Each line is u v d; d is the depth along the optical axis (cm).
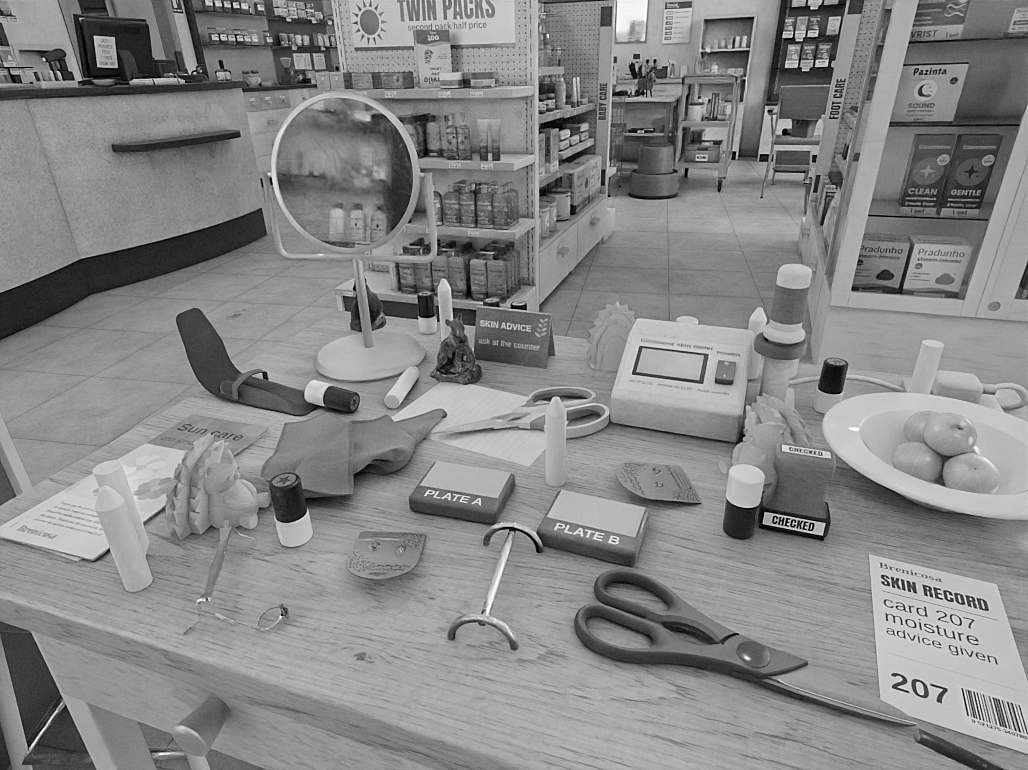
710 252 401.6
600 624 44.1
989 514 47.4
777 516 51.4
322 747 48.0
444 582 47.9
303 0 722.4
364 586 47.8
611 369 79.6
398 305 296.6
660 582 46.0
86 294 346.6
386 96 256.9
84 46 346.4
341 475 58.2
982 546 50.5
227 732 52.0
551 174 330.6
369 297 93.0
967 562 48.9
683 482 57.8
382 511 55.7
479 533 52.8
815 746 36.2
